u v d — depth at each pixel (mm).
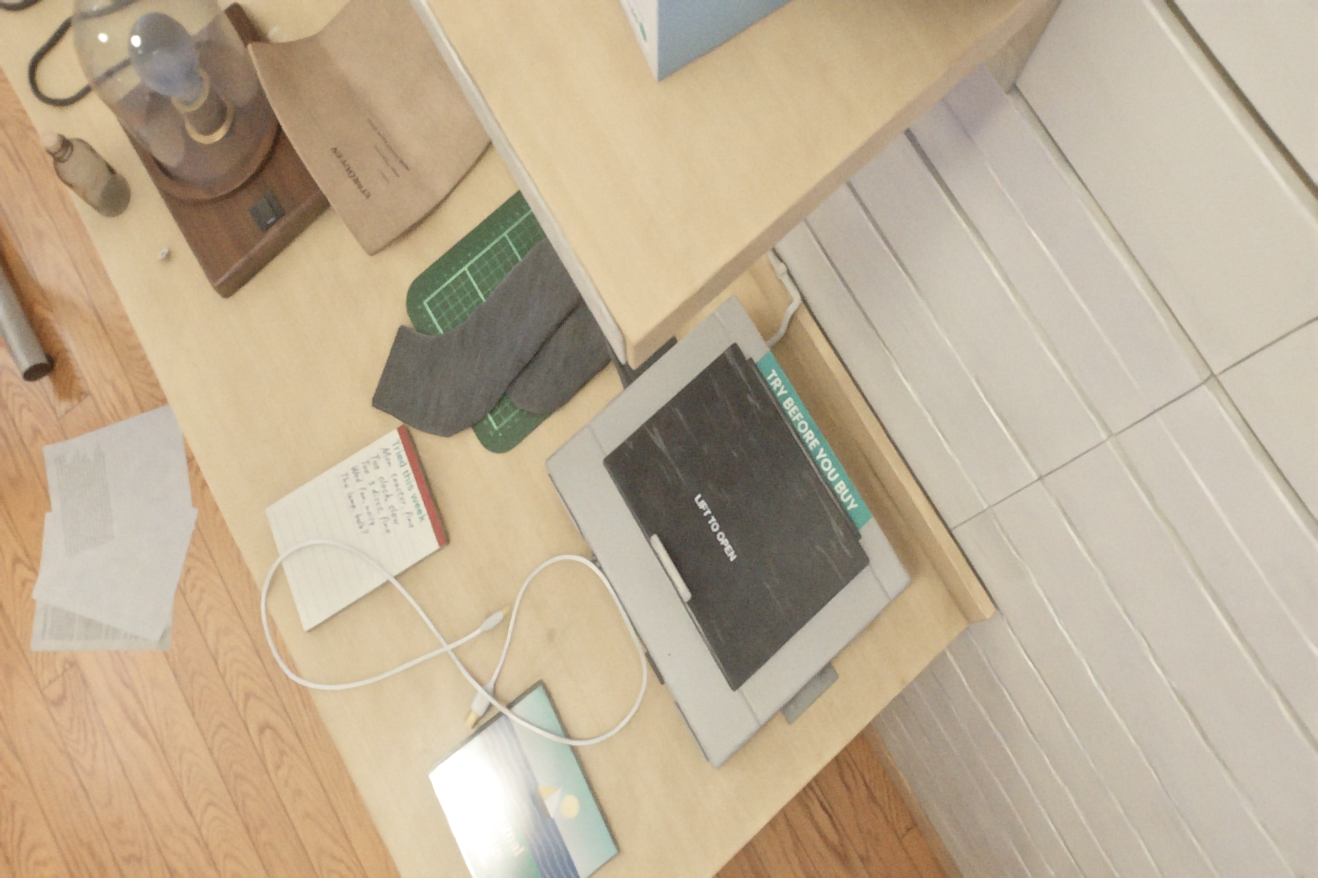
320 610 835
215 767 1653
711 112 340
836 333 821
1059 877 1035
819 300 818
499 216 909
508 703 831
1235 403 418
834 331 823
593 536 767
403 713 830
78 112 934
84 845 1630
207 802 1642
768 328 892
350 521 849
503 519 860
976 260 557
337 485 855
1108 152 412
